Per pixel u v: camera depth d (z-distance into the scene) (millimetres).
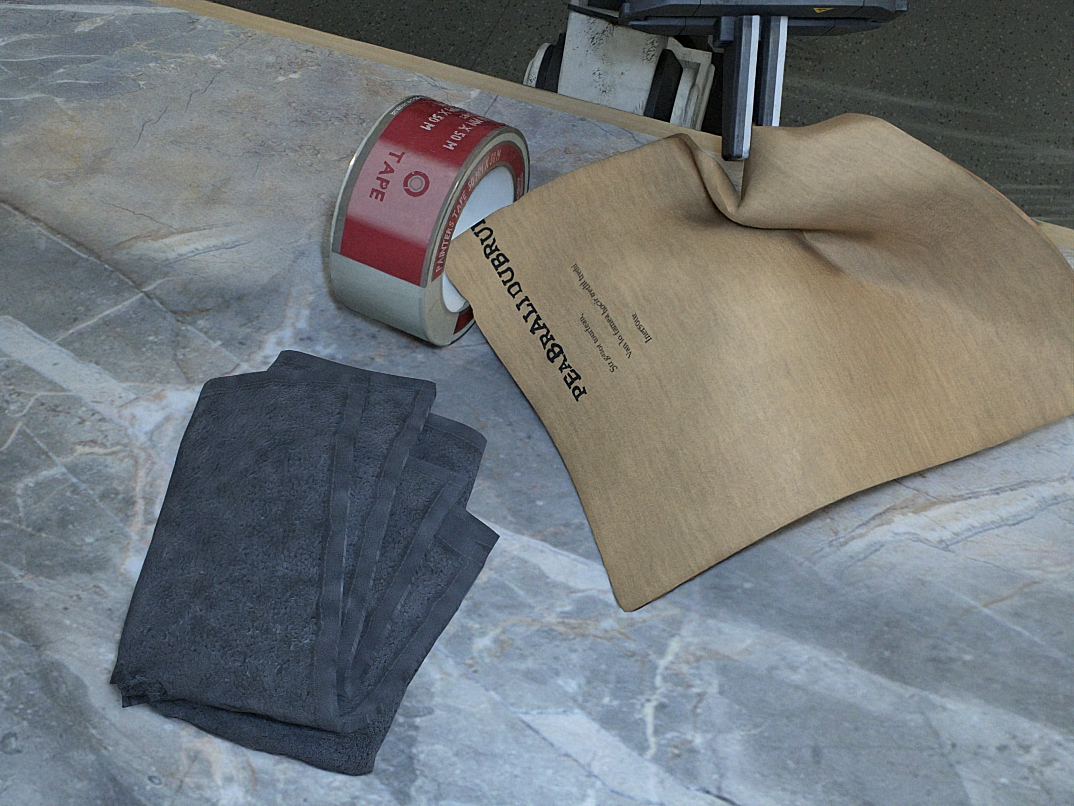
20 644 404
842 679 389
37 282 496
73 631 407
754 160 390
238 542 390
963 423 396
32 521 431
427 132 389
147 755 381
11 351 476
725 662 393
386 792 372
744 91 389
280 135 542
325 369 456
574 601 407
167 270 498
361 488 405
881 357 391
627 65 938
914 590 406
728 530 370
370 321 479
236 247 504
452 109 409
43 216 518
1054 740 375
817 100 1752
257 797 373
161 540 398
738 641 397
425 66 568
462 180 381
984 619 399
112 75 569
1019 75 1770
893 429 377
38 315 486
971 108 1733
